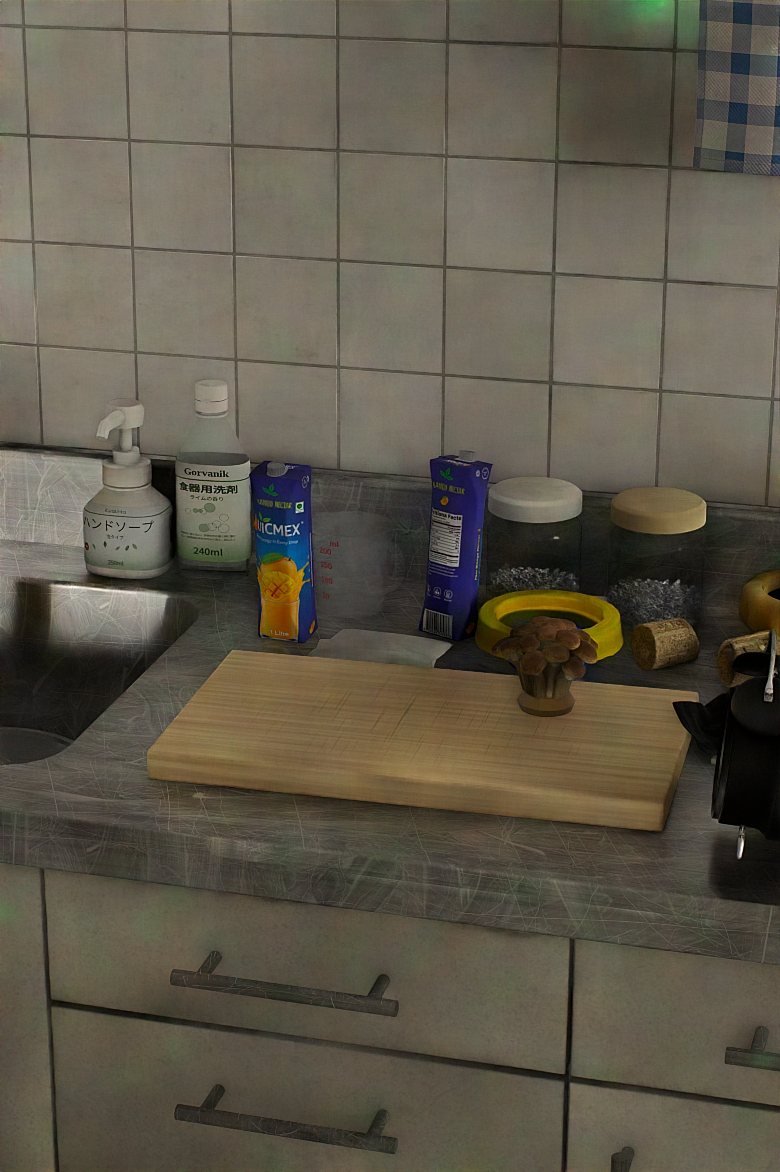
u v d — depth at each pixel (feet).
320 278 7.439
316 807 5.974
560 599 7.012
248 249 7.473
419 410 7.494
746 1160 5.753
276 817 5.918
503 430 7.440
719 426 7.252
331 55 7.200
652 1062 5.735
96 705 7.642
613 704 6.404
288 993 5.773
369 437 7.568
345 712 6.343
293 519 6.895
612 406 7.321
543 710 6.308
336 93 7.238
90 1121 6.238
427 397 7.473
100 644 7.575
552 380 7.347
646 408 7.295
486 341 7.362
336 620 7.234
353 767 6.006
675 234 7.098
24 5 7.410
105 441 7.819
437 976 5.817
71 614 7.572
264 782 6.050
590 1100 5.815
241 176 7.401
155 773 6.115
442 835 5.826
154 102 7.398
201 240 7.504
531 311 7.292
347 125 7.258
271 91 7.286
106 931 6.031
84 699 7.647
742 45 6.564
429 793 5.952
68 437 7.850
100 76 7.418
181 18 7.288
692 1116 5.754
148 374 7.700
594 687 6.518
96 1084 6.194
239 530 7.482
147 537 7.517
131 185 7.510
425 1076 5.918
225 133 7.369
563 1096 5.834
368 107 7.222
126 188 7.514
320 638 7.090
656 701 6.425
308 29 7.194
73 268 7.651
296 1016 5.962
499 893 5.635
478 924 5.675
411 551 7.569
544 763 6.035
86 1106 6.225
